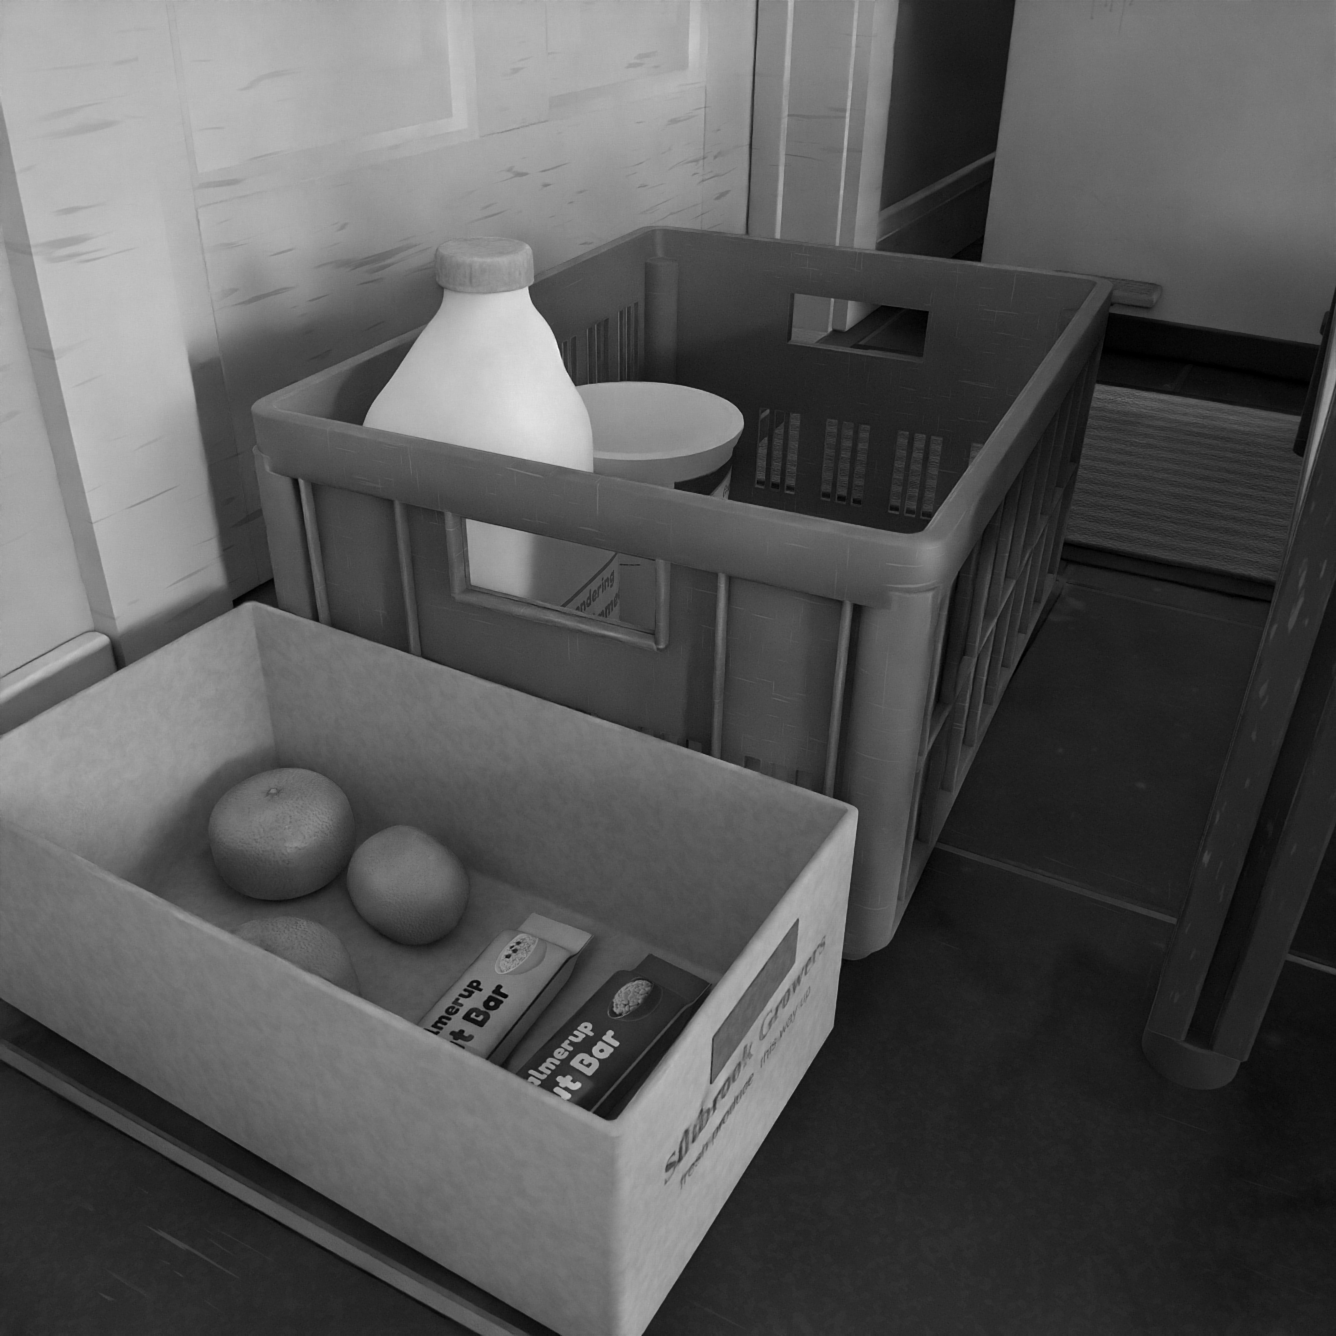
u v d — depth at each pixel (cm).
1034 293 74.7
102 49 48.5
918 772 50.3
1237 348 121.6
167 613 59.4
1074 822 62.5
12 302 49.9
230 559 77.4
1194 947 45.5
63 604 56.0
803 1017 46.2
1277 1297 41.0
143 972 43.1
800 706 48.6
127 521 55.9
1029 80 119.6
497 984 49.3
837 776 49.4
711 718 50.8
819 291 80.1
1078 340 63.1
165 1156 45.4
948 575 45.0
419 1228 41.3
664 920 52.9
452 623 54.4
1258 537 89.4
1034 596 76.7
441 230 87.1
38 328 50.1
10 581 53.2
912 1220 43.6
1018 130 122.1
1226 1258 42.2
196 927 39.7
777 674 48.4
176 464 57.5
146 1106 47.1
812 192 125.9
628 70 104.6
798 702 48.6
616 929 54.7
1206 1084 48.3
